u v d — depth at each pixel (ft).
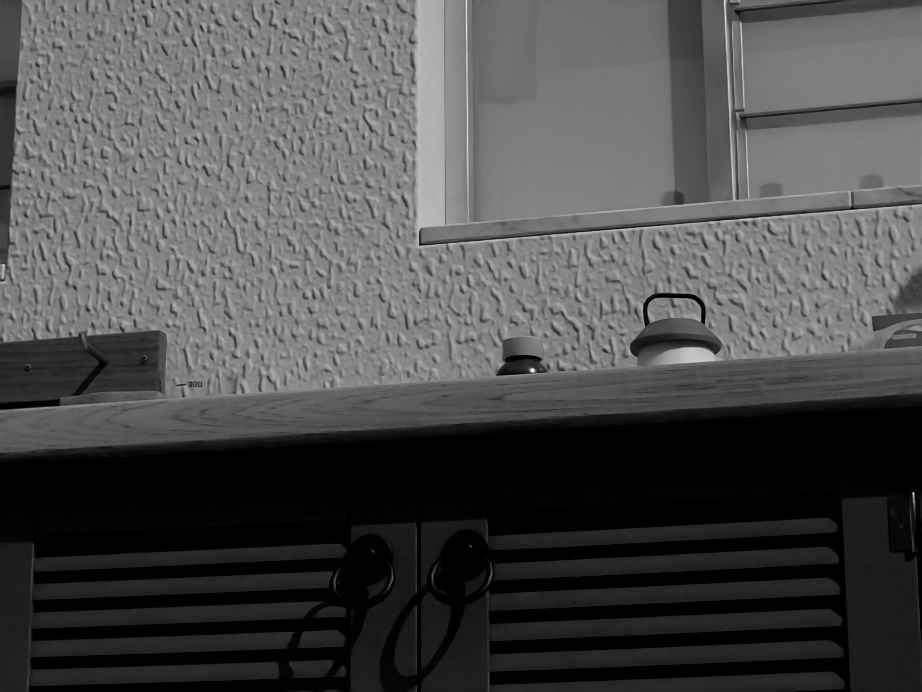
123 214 8.747
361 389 6.250
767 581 5.982
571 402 6.086
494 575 6.074
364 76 8.637
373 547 6.246
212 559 6.382
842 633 5.907
